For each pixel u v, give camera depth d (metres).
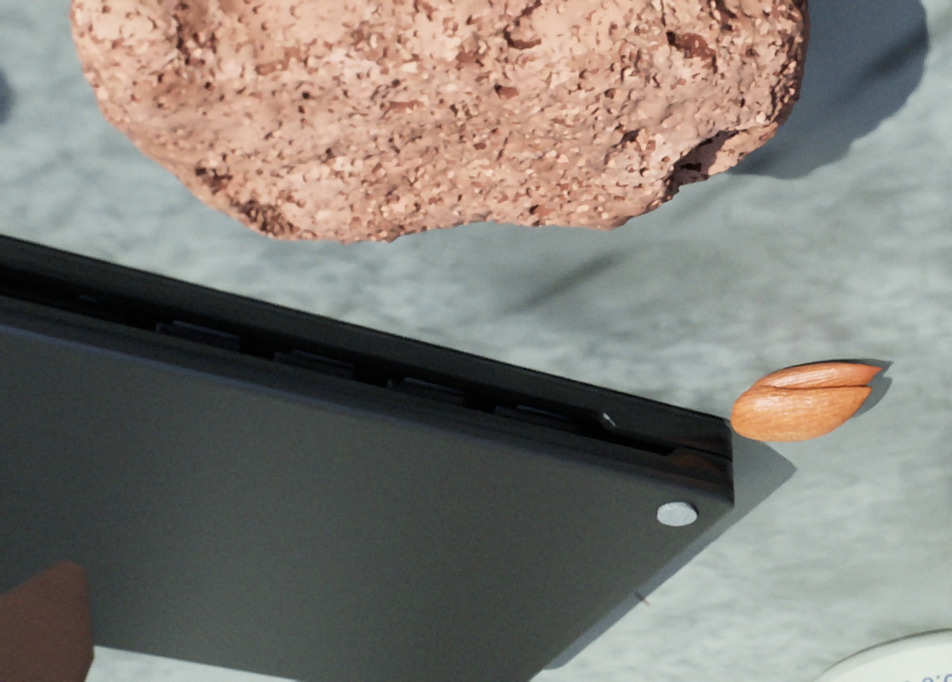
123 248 0.323
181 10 0.234
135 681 0.449
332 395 0.333
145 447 0.339
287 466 0.346
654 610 0.435
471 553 0.375
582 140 0.247
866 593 0.434
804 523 0.408
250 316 0.333
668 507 0.363
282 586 0.381
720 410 0.372
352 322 0.343
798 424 0.357
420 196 0.258
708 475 0.364
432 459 0.347
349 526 0.364
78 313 0.324
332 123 0.245
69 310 0.323
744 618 0.440
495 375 0.351
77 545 0.364
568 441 0.352
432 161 0.254
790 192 0.321
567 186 0.256
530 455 0.348
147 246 0.323
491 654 0.409
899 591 0.434
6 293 0.319
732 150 0.265
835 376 0.356
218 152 0.248
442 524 0.365
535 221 0.261
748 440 0.381
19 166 0.306
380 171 0.255
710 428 0.369
